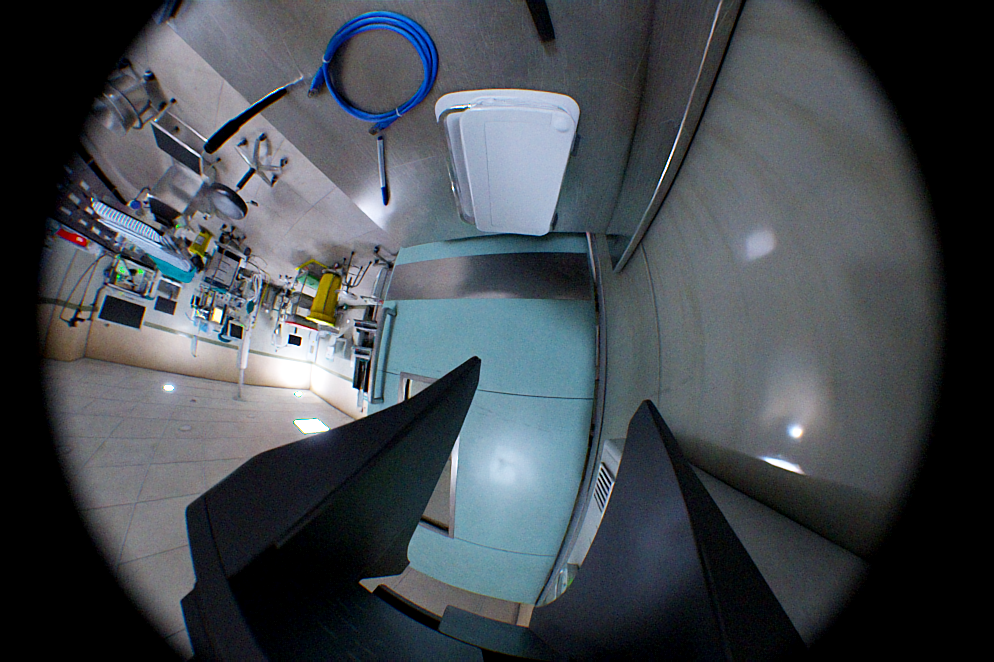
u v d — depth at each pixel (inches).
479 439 17.15
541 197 7.79
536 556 11.12
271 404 83.25
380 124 4.97
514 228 10.15
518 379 17.88
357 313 166.41
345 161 6.86
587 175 8.05
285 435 61.02
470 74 3.37
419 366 20.84
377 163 7.69
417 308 22.97
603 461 6.35
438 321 21.69
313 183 31.42
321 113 3.22
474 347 19.80
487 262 22.08
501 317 19.92
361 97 3.37
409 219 13.21
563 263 19.72
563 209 11.12
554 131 4.50
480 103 4.12
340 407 144.78
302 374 158.53
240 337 51.95
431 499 63.43
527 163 6.12
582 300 18.25
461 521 14.57
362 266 87.57
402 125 5.59
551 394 16.74
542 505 13.56
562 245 20.36
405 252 26.49
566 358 17.26
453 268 23.10
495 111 4.01
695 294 4.28
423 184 9.86
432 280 23.45
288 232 49.59
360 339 158.36
